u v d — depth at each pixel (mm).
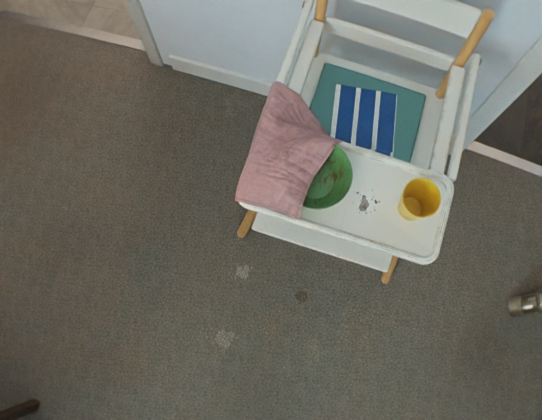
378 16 1233
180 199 1792
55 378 1651
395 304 1726
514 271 1754
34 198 1785
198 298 1721
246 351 1686
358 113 1245
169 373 1666
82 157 1821
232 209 1787
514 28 1080
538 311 1618
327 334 1702
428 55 1157
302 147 1010
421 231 1032
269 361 1680
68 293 1715
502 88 1312
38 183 1798
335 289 1734
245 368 1674
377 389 1664
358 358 1686
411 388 1665
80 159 1819
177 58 1805
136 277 1732
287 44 1508
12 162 1814
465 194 1811
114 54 1911
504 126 1871
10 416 1405
